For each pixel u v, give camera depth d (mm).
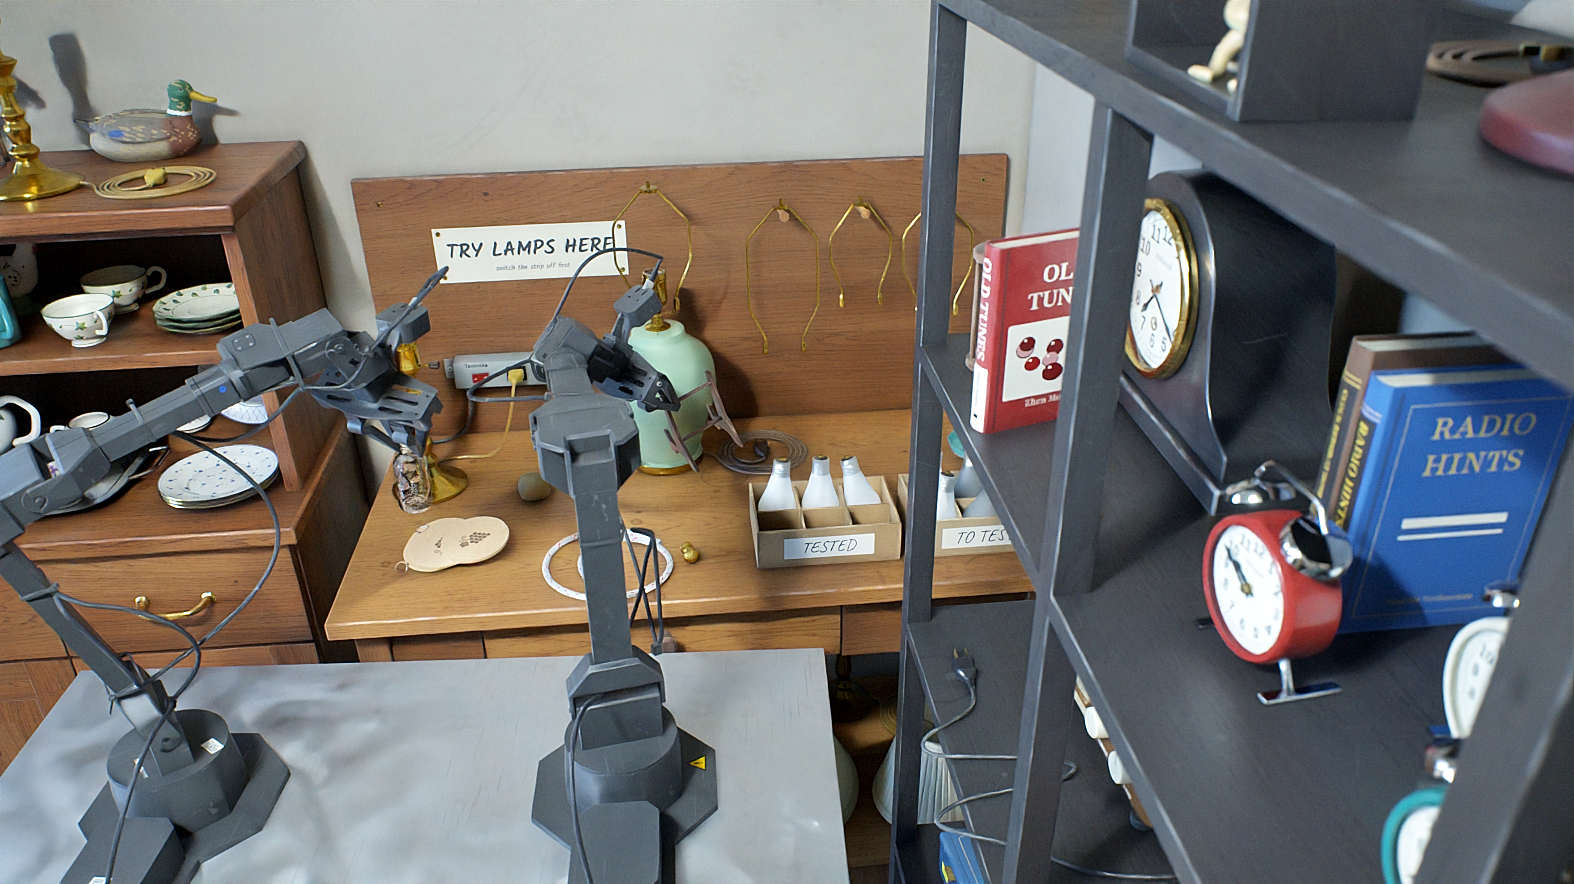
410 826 1242
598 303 1928
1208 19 647
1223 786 659
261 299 1600
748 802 1268
